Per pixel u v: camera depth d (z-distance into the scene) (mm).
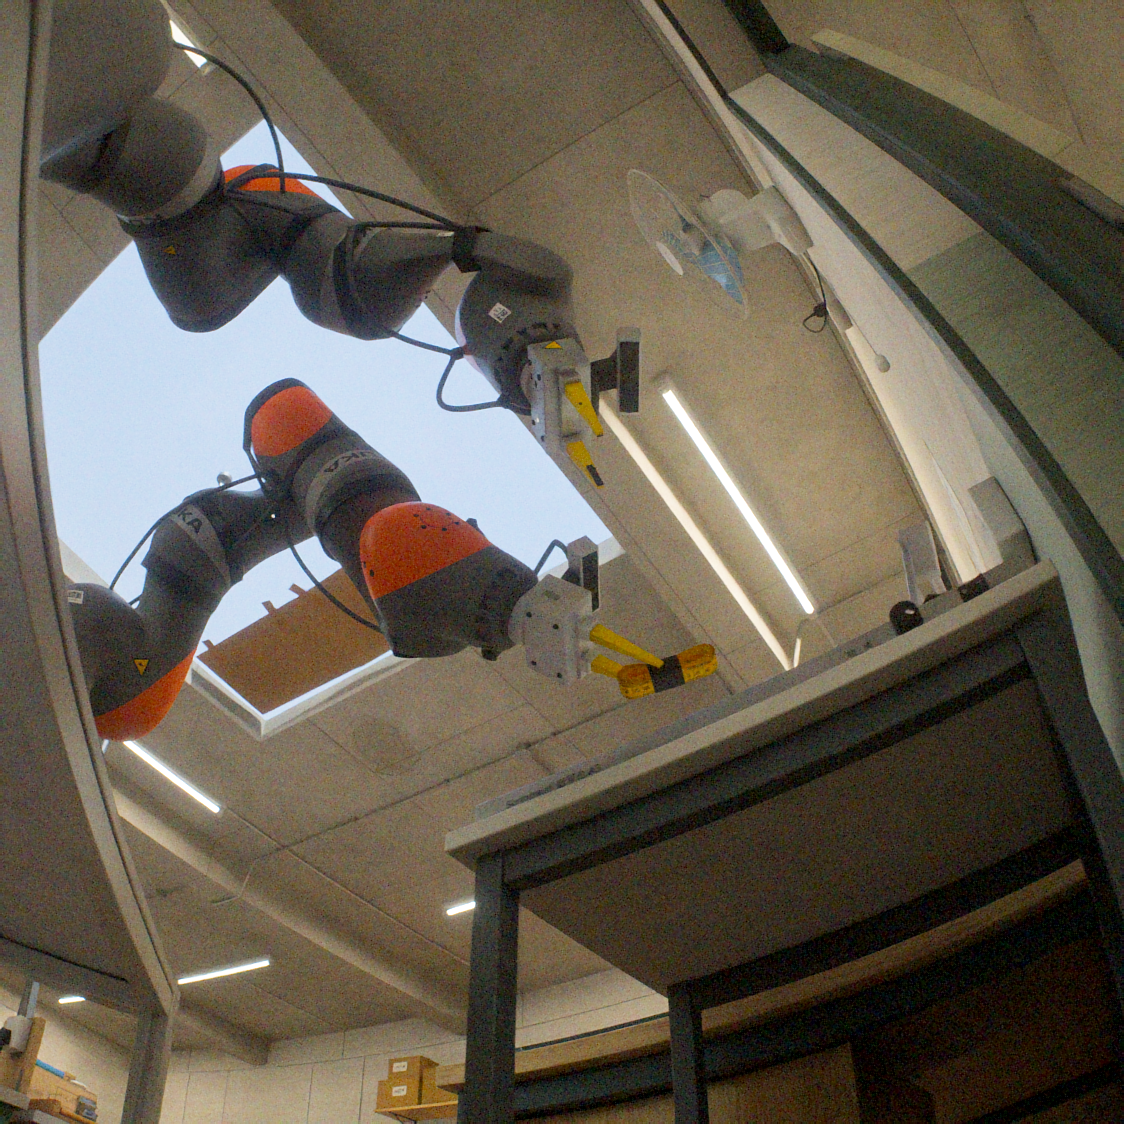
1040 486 502
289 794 4336
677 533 3031
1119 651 504
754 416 3025
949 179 690
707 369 2915
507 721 3970
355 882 4860
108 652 1029
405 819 4448
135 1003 907
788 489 3211
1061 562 618
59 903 809
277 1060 6557
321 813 4432
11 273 379
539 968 5543
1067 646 532
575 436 870
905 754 594
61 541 3491
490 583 904
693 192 2540
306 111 2140
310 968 5652
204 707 3936
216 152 856
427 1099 5197
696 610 3246
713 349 2870
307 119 2155
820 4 2138
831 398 2977
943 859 689
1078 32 2063
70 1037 7036
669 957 776
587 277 2717
